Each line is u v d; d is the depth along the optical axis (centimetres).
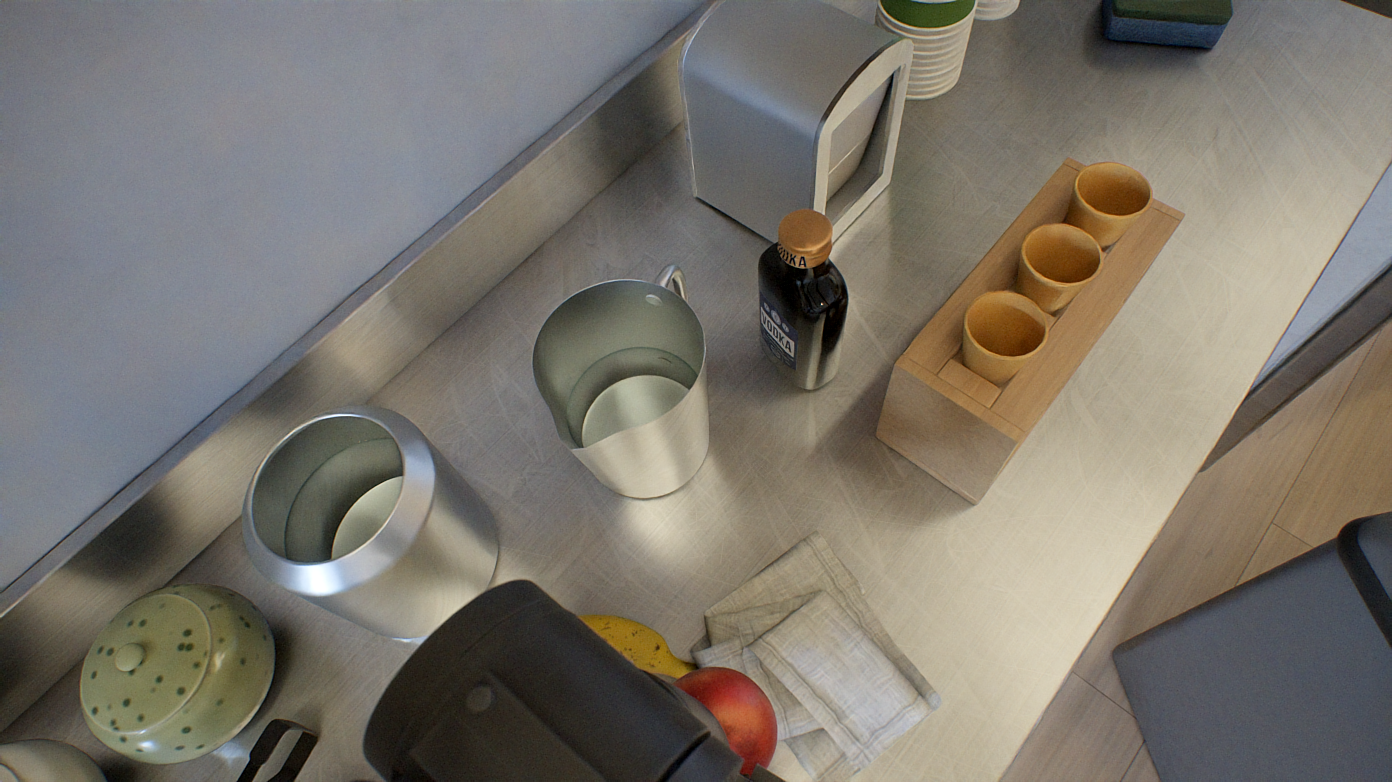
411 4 45.1
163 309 44.0
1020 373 44.0
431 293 57.7
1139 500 50.0
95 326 41.6
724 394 56.5
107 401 44.5
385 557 40.2
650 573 50.9
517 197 59.0
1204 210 60.0
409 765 15.8
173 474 49.0
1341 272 91.3
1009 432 42.4
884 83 54.1
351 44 43.7
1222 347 54.5
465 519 46.3
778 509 52.1
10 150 34.3
